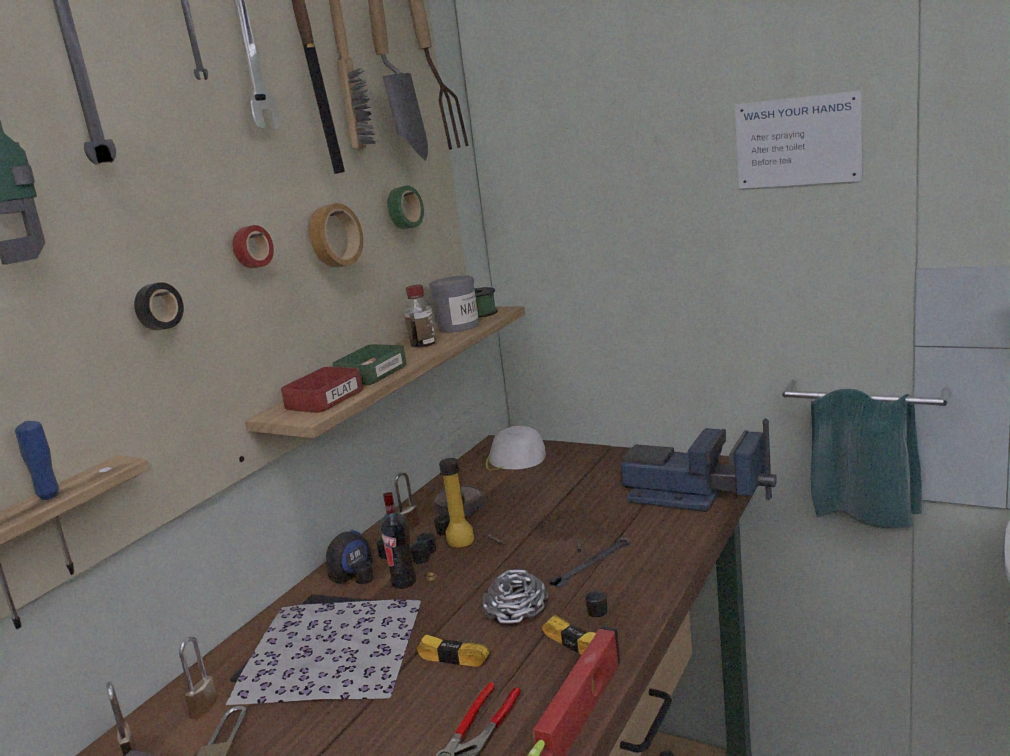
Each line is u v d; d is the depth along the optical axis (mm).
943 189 1444
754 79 1532
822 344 1618
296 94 1354
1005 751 1693
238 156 1256
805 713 1882
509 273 1895
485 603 1255
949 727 1733
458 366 1824
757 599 1851
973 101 1385
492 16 1730
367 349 1472
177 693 1170
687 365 1762
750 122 1553
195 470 1207
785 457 1722
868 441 1522
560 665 1124
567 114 1718
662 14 1573
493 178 1842
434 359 1477
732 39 1529
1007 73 1352
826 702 1849
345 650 1206
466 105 1817
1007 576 1335
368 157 1513
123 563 1133
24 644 1020
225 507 1281
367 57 1501
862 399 1537
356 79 1394
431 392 1740
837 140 1494
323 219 1357
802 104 1503
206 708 1123
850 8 1427
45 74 1000
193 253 1191
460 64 1792
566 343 1881
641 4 1585
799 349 1642
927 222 1471
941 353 1518
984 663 1659
